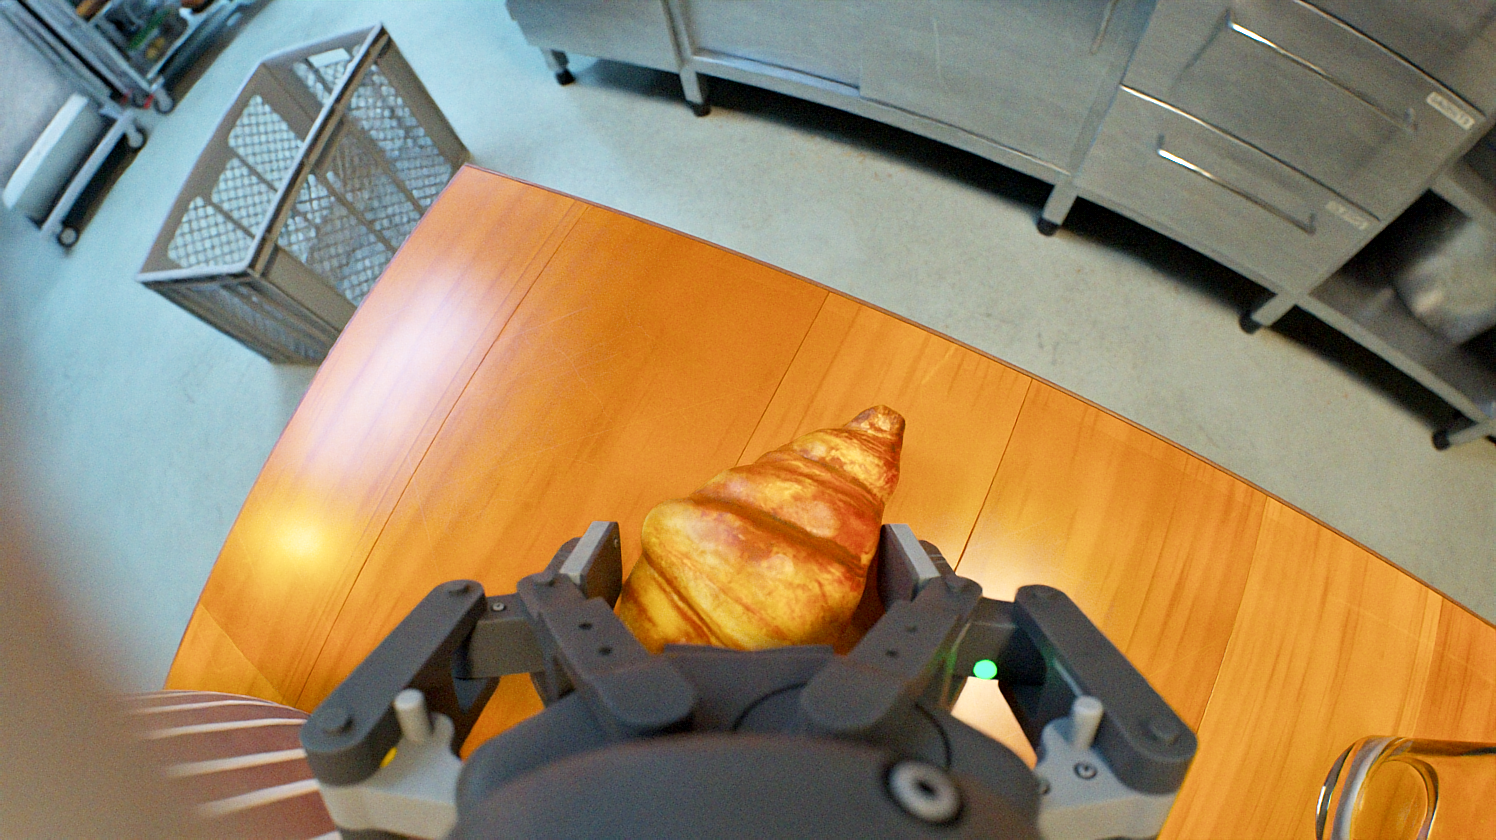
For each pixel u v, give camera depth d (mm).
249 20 1892
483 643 121
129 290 1423
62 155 1436
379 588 203
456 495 210
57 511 1201
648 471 204
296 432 229
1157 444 186
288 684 195
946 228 1100
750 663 103
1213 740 153
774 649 109
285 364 1204
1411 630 149
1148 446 186
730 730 85
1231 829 143
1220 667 160
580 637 99
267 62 1013
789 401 206
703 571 151
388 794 74
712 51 1085
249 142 1534
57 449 1275
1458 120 401
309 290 935
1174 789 71
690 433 207
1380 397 883
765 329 216
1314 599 161
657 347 219
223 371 1232
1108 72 702
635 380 215
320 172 897
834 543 158
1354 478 849
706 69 1110
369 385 230
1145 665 165
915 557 146
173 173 1585
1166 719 76
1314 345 937
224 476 1136
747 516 156
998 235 1084
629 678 84
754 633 146
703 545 153
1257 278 845
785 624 146
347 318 1042
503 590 197
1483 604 718
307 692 193
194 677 200
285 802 85
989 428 195
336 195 959
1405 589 154
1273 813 141
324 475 220
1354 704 146
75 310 1467
